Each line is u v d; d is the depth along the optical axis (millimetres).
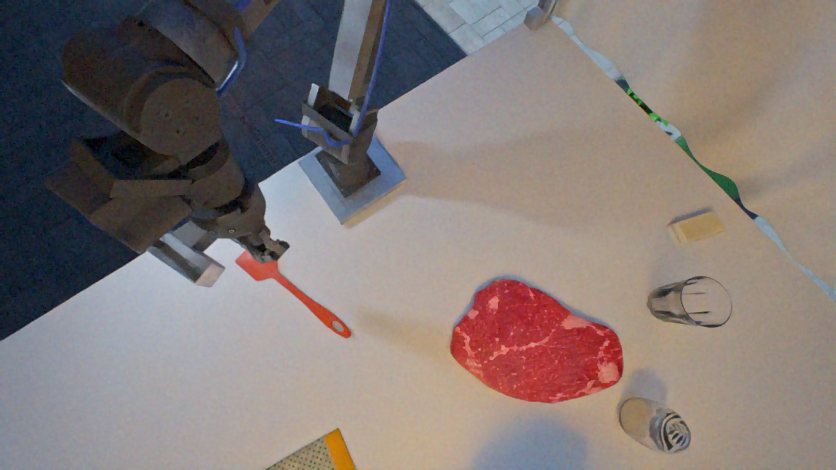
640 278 587
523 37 710
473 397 535
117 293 565
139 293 566
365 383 537
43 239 1508
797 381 549
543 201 619
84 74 206
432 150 641
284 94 1713
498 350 536
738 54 509
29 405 521
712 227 593
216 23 221
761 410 537
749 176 607
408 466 510
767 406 539
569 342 540
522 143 648
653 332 565
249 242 407
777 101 499
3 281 1460
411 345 553
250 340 550
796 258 594
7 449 506
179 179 262
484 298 556
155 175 250
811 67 452
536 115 664
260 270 573
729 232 611
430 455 514
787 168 548
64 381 531
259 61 1760
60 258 1488
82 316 555
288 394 531
